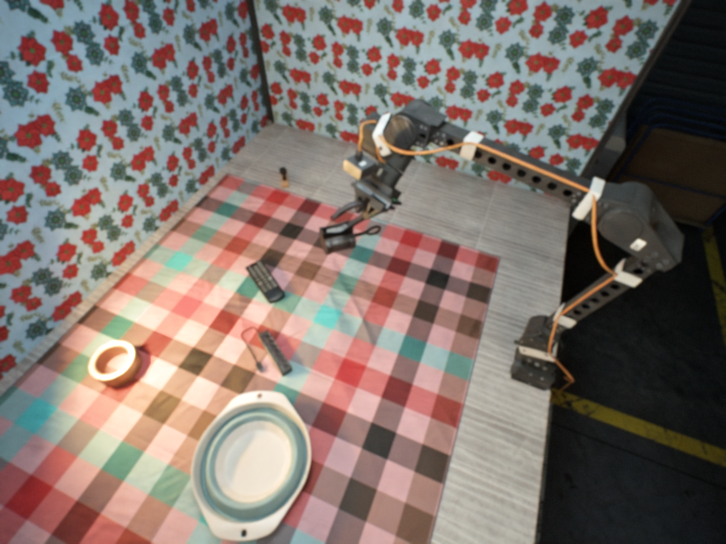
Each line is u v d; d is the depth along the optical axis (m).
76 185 0.988
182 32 1.141
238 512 0.786
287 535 0.787
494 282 1.206
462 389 0.989
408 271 1.221
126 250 1.202
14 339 0.965
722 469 1.647
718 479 1.622
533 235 1.339
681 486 1.601
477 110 1.340
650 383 1.876
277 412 0.932
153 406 0.936
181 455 0.872
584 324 2.070
